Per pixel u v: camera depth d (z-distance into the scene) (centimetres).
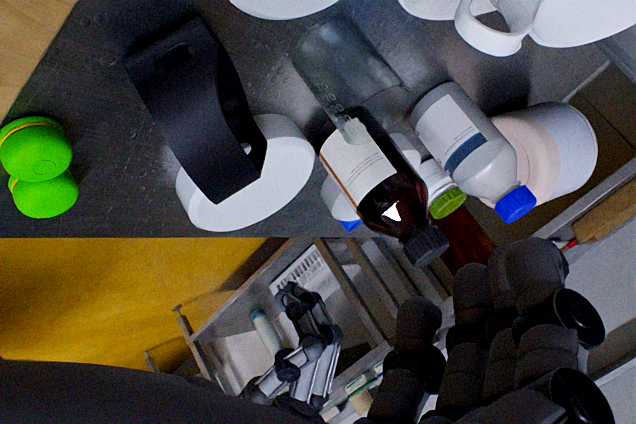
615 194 184.8
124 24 27.5
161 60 29.4
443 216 66.7
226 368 362.3
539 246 11.4
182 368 383.1
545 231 186.5
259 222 54.7
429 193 64.5
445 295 267.8
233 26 31.6
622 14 38.9
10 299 202.4
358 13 36.7
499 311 13.5
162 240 227.5
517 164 61.2
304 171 44.5
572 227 192.6
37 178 29.6
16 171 28.6
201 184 29.4
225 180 30.2
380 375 234.9
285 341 335.3
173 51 27.5
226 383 347.6
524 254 11.4
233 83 34.1
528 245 11.5
